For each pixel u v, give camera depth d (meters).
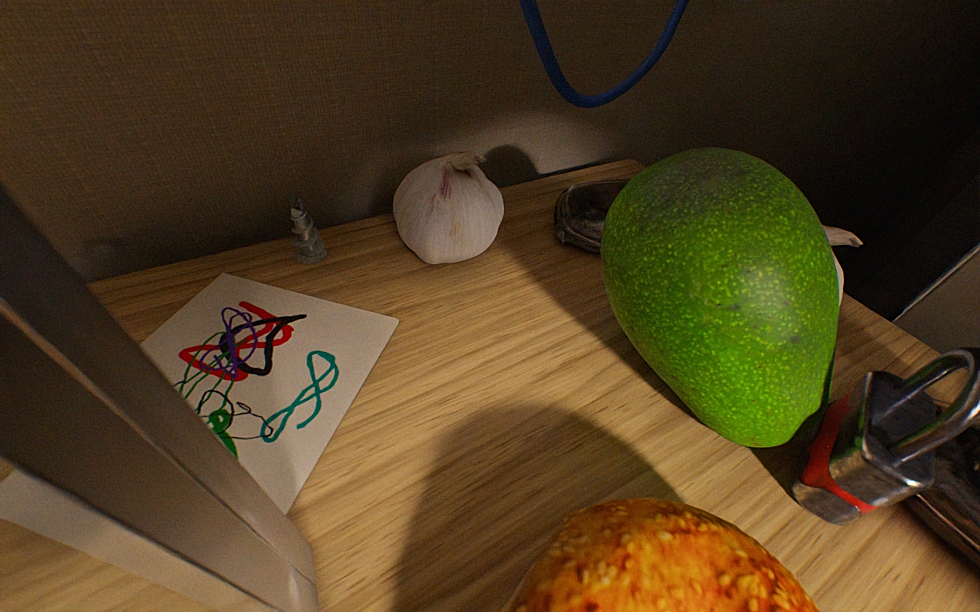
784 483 0.133
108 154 0.156
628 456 0.135
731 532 0.094
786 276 0.105
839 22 0.344
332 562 0.107
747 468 0.136
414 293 0.178
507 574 0.109
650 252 0.116
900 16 0.388
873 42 0.394
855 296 1.071
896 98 0.511
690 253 0.109
